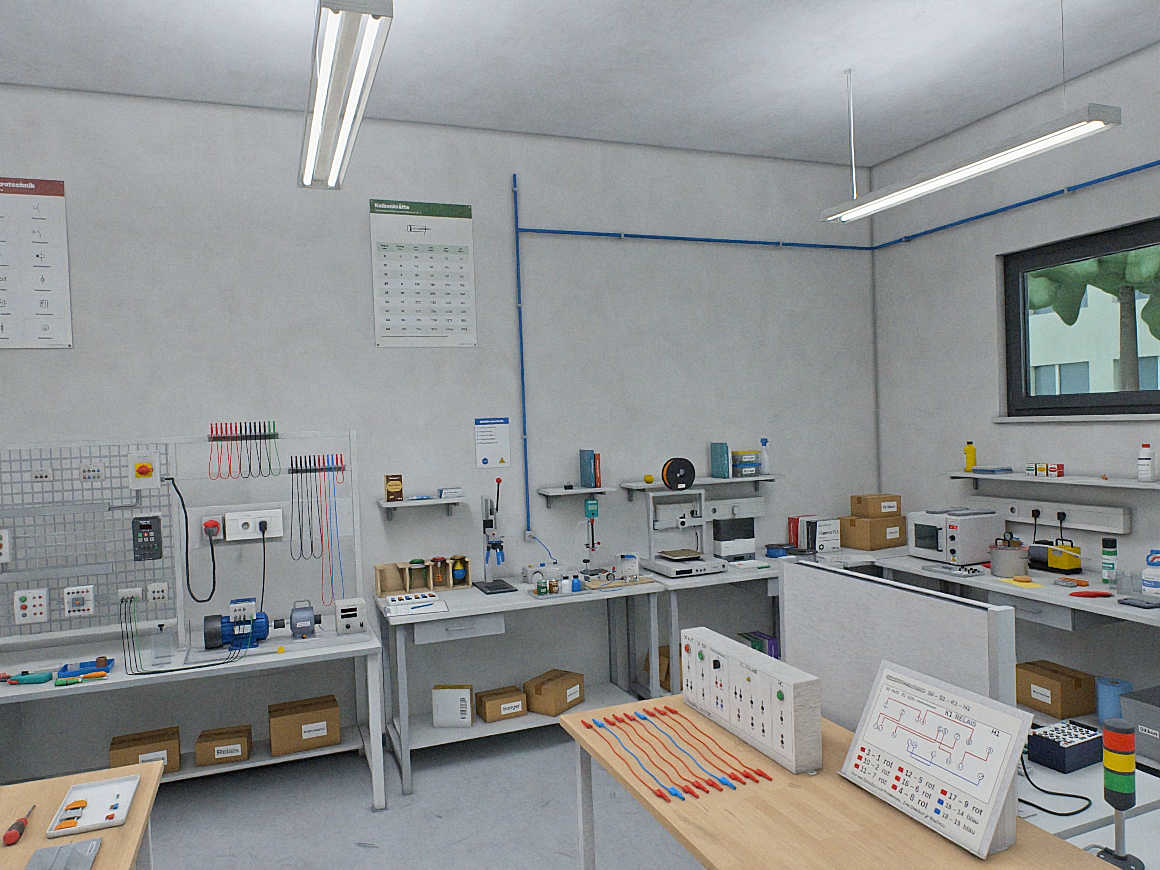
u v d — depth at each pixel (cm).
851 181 575.4
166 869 335.4
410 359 462.7
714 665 247.4
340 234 447.7
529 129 479.6
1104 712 400.0
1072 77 430.9
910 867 168.0
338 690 450.3
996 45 389.4
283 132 436.2
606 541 508.9
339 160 301.9
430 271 465.8
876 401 585.9
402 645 394.5
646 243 516.6
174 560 384.3
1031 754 228.8
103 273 405.8
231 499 429.0
